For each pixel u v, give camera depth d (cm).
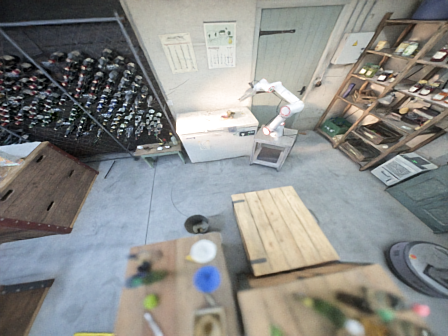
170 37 153.6
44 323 130.0
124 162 267.6
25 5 122.2
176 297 83.6
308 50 185.3
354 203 198.2
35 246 174.1
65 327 127.9
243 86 212.0
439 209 160.5
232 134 207.6
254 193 153.7
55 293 143.8
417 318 71.2
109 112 185.3
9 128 205.3
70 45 143.8
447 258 133.1
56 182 182.0
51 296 142.4
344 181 223.2
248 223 132.5
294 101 147.3
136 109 190.3
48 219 164.8
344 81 225.5
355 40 175.3
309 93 239.9
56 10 126.9
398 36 188.1
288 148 189.1
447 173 148.6
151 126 218.8
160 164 261.1
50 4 123.7
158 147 228.3
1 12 123.3
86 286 146.8
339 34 175.8
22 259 165.1
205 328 72.6
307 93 237.8
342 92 248.6
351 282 81.2
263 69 196.3
